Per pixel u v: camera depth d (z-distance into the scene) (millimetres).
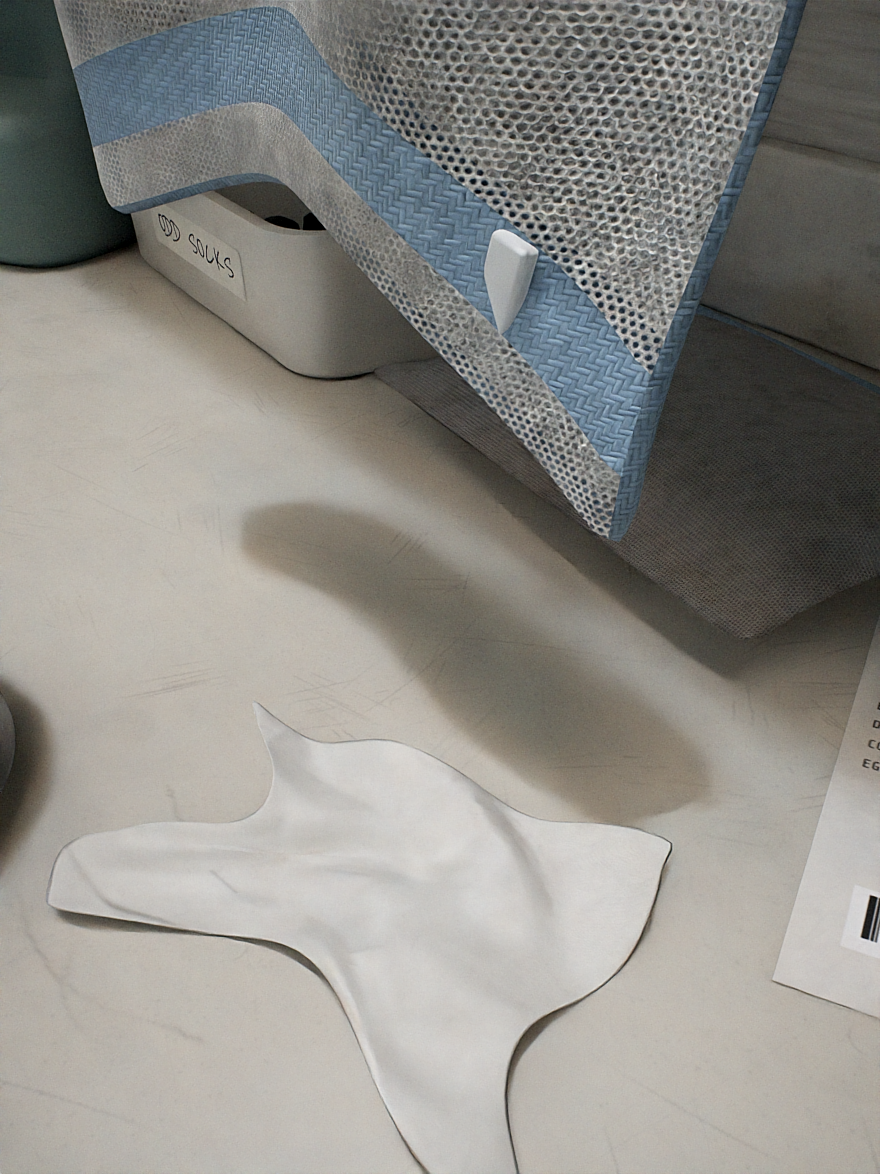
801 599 269
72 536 330
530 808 242
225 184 195
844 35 393
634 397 142
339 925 211
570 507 305
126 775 249
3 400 406
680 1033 197
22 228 494
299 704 269
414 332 421
